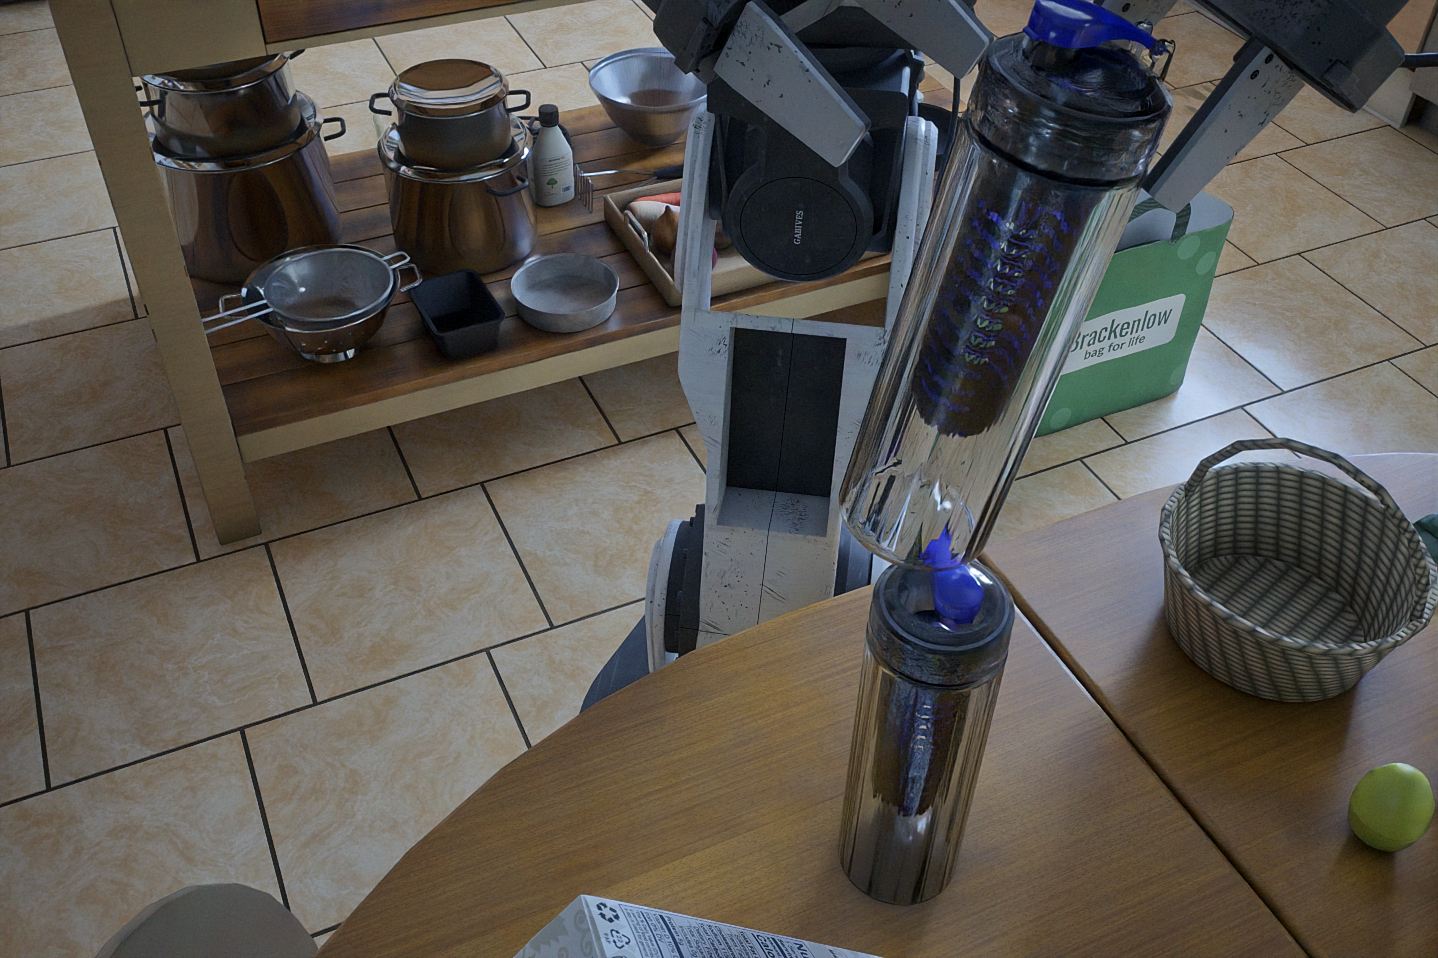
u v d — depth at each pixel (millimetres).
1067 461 2200
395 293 1982
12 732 1762
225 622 1908
